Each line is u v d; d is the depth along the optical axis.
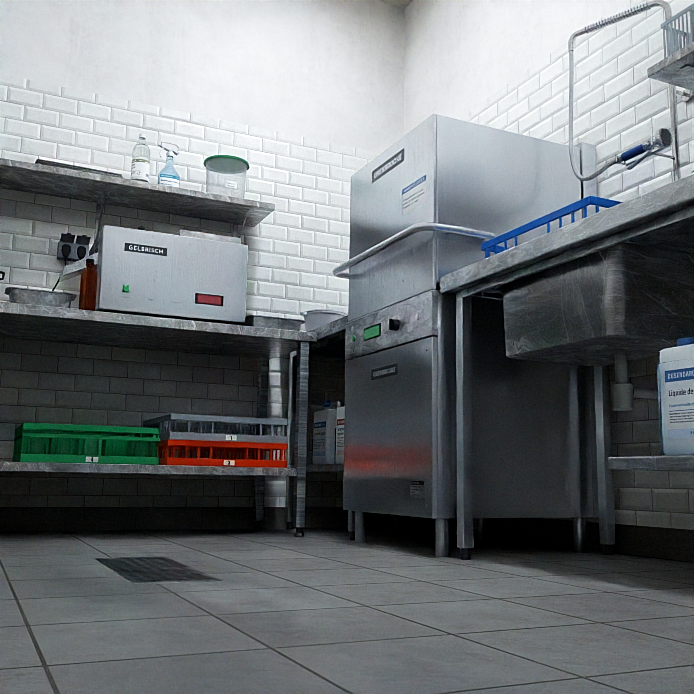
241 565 2.211
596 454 2.847
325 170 4.258
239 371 3.898
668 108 2.750
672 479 2.600
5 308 2.920
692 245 2.153
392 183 2.990
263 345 3.545
